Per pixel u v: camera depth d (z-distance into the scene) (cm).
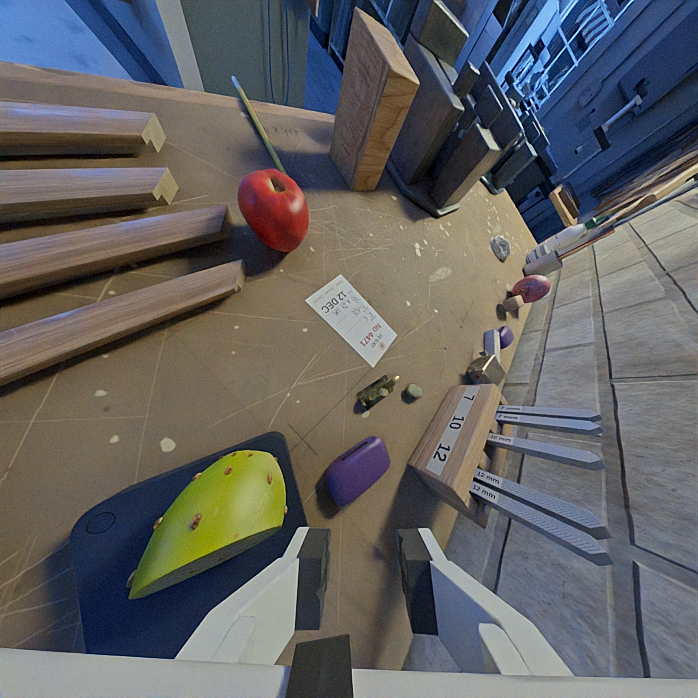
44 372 9.6
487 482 14.4
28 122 10.4
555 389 26.2
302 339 16.9
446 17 20.7
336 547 14.2
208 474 8.0
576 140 152.6
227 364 13.6
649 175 68.4
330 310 18.9
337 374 17.7
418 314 25.8
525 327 44.7
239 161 18.1
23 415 9.0
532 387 29.1
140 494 9.1
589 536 9.2
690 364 18.6
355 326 20.0
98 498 9.5
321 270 19.7
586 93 136.4
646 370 20.7
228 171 17.3
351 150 22.1
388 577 15.5
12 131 10.0
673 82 113.9
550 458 13.5
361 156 21.6
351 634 13.3
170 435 11.3
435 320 27.4
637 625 10.6
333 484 13.9
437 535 18.8
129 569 8.4
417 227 31.3
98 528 8.3
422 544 5.8
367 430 17.8
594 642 11.0
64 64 17.1
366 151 21.1
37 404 9.3
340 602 13.5
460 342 29.2
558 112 150.4
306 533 6.3
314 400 16.1
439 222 35.7
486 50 198.3
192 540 6.0
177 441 11.4
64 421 9.6
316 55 177.3
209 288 12.9
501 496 13.0
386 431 18.8
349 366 18.5
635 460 15.8
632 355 23.1
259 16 79.1
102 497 9.6
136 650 8.0
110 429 10.2
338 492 13.9
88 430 9.9
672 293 26.4
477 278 37.9
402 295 25.1
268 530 7.9
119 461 10.1
